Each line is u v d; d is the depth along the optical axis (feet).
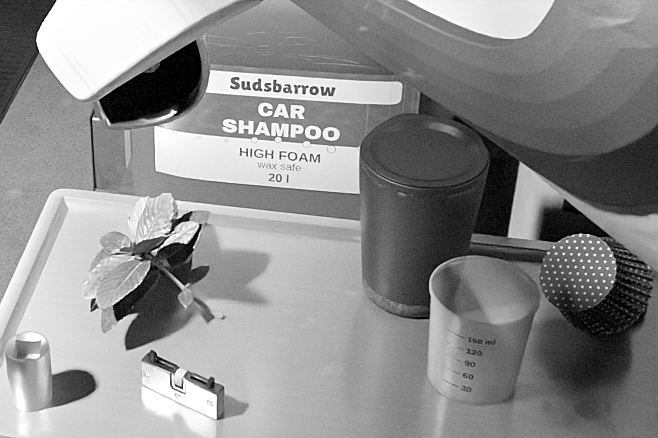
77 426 2.919
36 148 7.840
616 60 0.705
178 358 3.070
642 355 2.973
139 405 2.957
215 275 3.302
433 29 0.823
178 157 3.565
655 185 0.710
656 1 0.691
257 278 3.281
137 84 2.265
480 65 0.786
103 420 2.928
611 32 0.709
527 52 0.754
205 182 3.586
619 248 2.964
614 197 0.736
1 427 2.897
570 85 0.728
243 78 3.366
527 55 0.753
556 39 0.737
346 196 3.497
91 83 1.789
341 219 3.407
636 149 0.702
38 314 3.230
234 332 3.129
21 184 7.554
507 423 2.838
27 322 3.209
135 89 2.258
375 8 0.877
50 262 3.389
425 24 0.830
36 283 3.324
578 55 0.724
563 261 2.996
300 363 3.029
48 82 8.438
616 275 2.895
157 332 3.147
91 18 1.740
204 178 3.575
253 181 3.539
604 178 0.730
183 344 3.107
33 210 7.346
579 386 2.910
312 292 3.224
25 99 8.292
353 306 3.173
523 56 0.756
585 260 2.957
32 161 7.734
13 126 8.051
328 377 2.987
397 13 0.855
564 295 2.967
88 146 7.819
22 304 3.256
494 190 4.242
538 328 3.067
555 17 0.740
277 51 3.286
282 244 3.382
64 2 1.762
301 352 3.058
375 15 0.877
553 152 0.745
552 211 3.394
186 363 3.055
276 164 3.489
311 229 3.405
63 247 3.435
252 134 3.455
